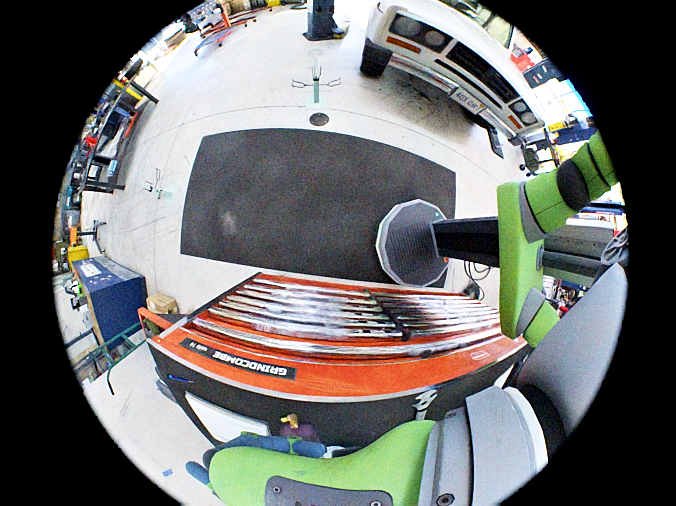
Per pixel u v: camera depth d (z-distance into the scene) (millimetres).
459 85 525
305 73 969
